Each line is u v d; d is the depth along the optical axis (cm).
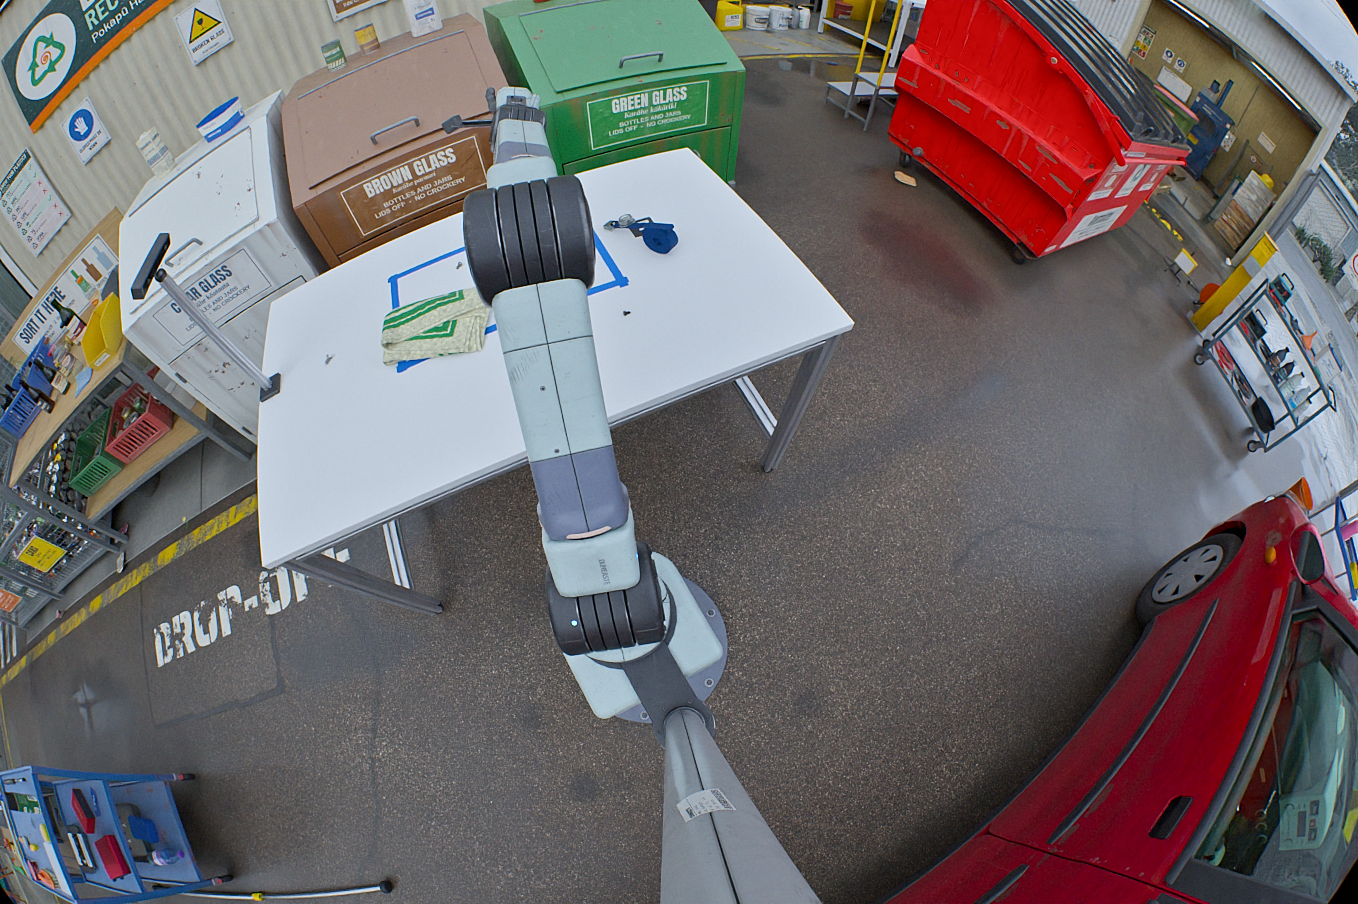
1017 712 122.9
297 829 99.0
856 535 154.3
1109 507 156.5
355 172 103.9
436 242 106.1
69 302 85.7
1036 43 129.2
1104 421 176.8
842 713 127.9
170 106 97.3
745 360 88.6
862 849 106.5
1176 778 44.1
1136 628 131.0
